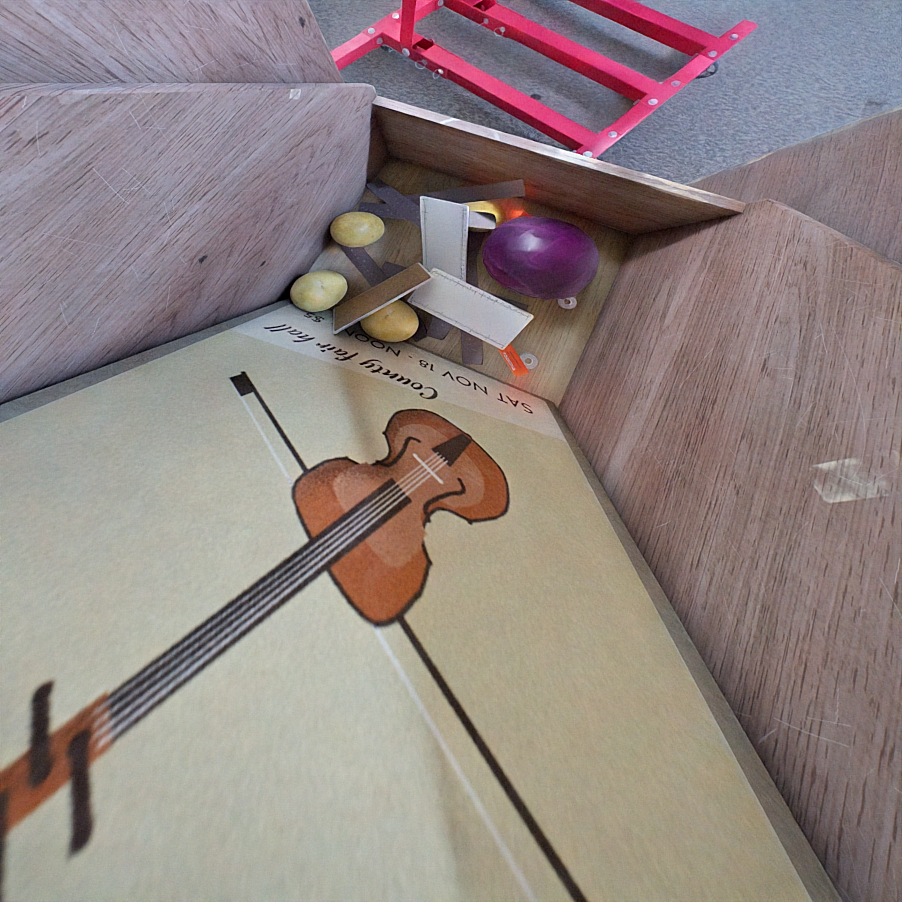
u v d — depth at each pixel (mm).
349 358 354
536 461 287
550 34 919
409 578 158
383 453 233
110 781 85
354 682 118
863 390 176
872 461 159
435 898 85
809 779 129
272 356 306
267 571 141
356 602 141
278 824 87
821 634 145
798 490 178
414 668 127
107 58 164
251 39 231
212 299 313
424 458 243
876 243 234
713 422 238
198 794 87
